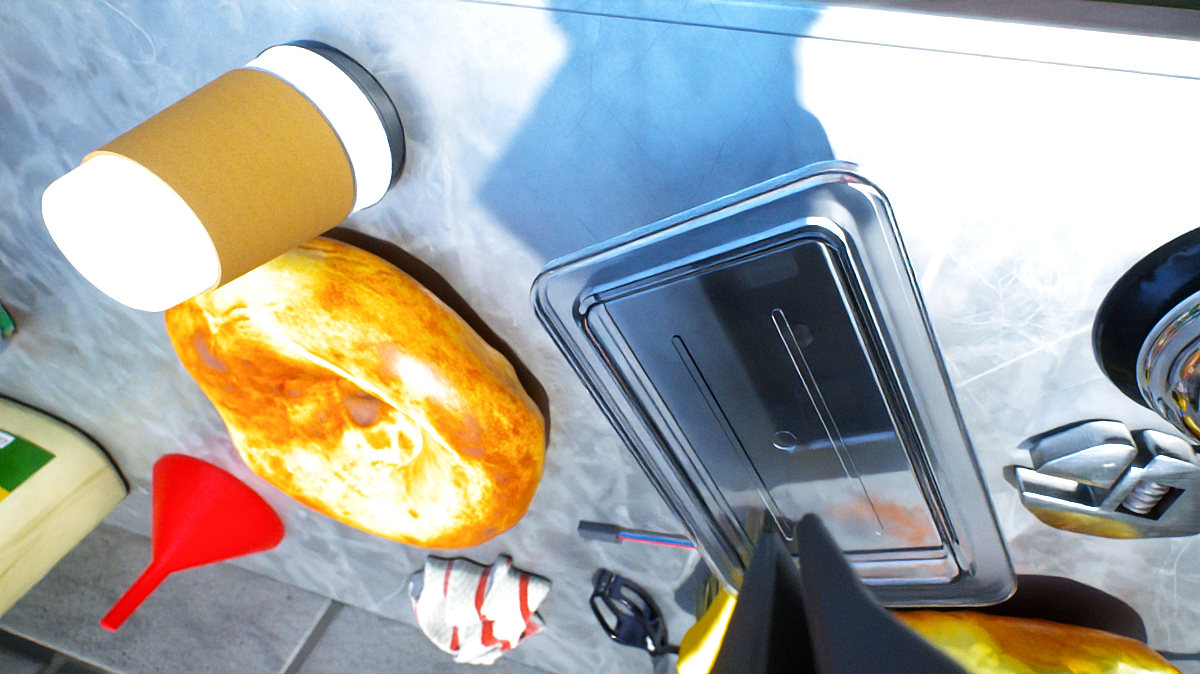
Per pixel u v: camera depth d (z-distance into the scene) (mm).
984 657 291
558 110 234
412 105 251
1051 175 198
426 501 358
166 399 463
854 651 55
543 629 515
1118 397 237
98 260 191
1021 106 189
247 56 259
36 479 506
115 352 442
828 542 77
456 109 246
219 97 206
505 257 285
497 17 219
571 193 254
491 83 235
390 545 502
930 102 195
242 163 199
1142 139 184
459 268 297
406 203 282
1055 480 264
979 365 247
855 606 61
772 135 216
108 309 410
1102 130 186
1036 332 231
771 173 224
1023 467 271
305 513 512
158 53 272
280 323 285
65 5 271
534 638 531
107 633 586
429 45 233
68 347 458
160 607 605
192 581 625
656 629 432
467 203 272
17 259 405
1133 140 185
